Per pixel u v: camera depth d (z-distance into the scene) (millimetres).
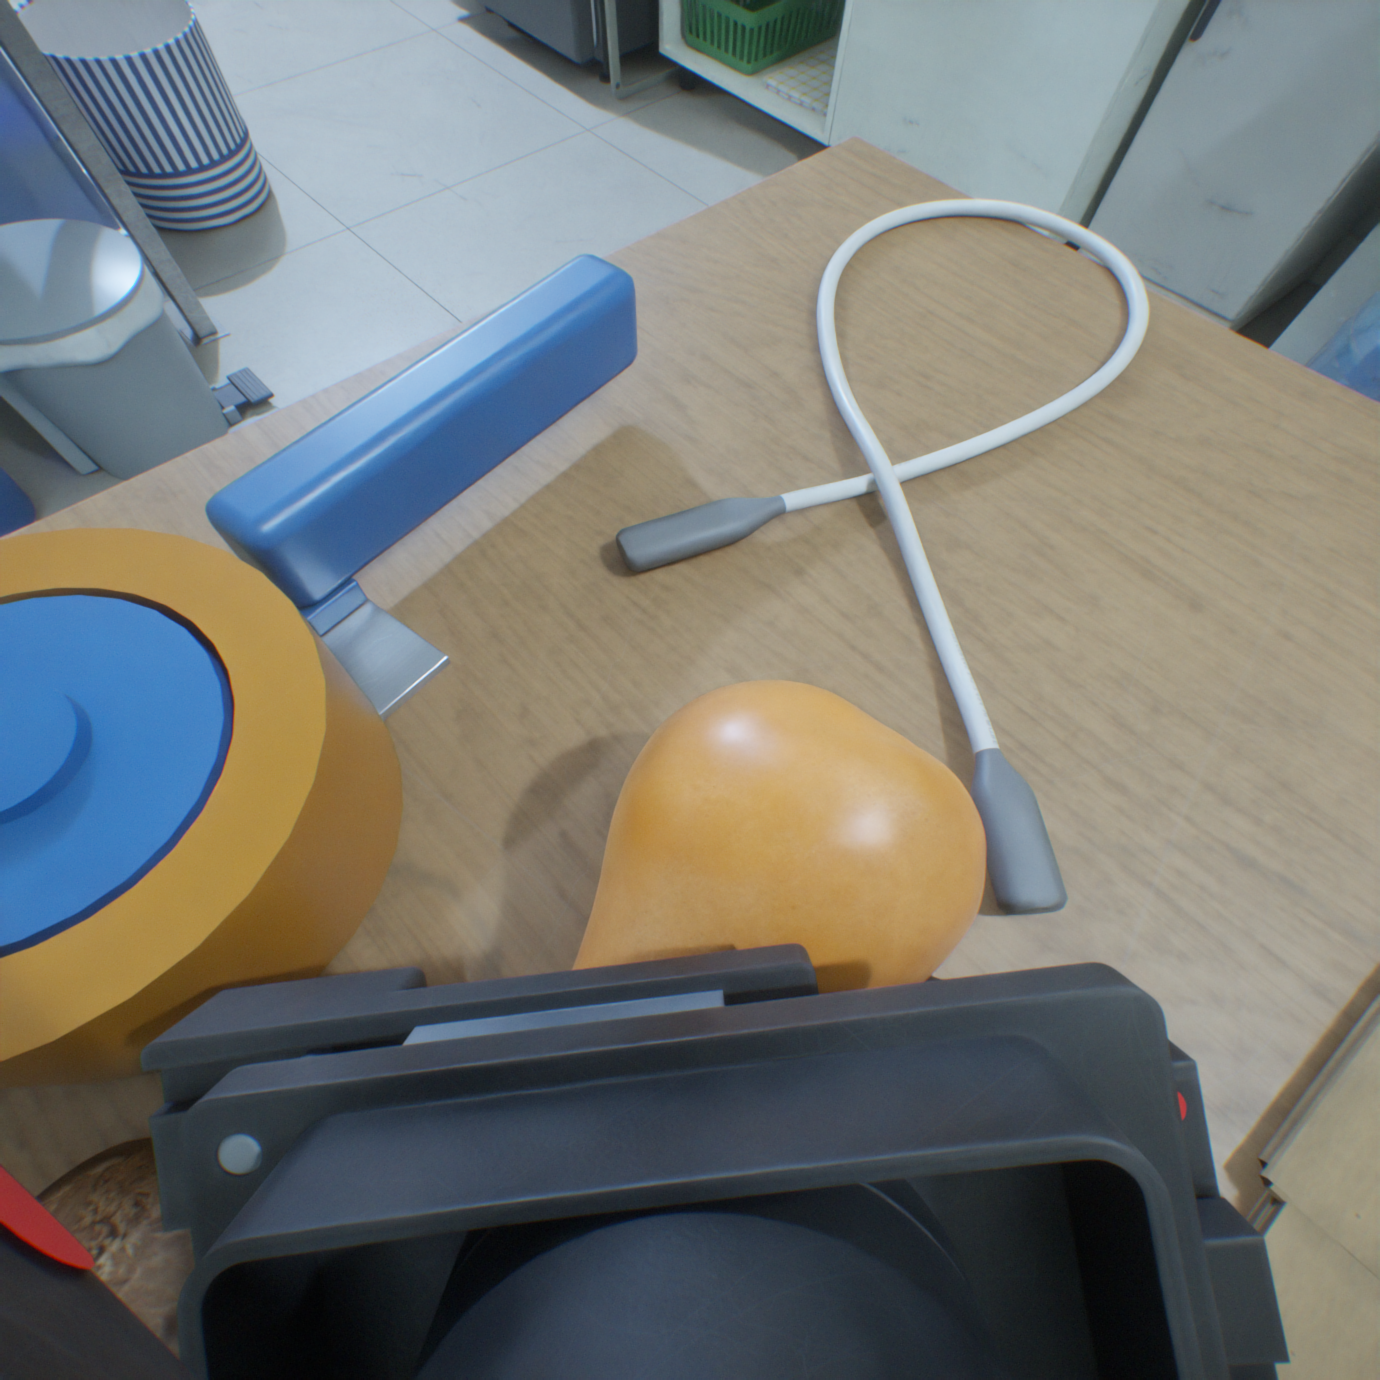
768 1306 60
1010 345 278
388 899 182
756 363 272
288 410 259
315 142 1768
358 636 212
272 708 146
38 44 1439
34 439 1323
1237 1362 105
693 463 249
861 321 283
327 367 1418
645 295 289
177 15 1488
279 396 1380
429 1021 105
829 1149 71
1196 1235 87
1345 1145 154
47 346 1024
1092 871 187
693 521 223
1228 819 193
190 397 1213
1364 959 178
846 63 1522
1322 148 1168
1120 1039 87
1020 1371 88
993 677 212
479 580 226
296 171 1714
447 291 1524
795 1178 69
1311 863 188
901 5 1389
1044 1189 87
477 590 224
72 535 165
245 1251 71
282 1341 81
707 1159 72
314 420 257
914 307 287
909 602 224
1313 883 186
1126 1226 74
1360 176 1209
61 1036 119
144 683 149
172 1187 107
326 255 1575
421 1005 106
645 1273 64
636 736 203
